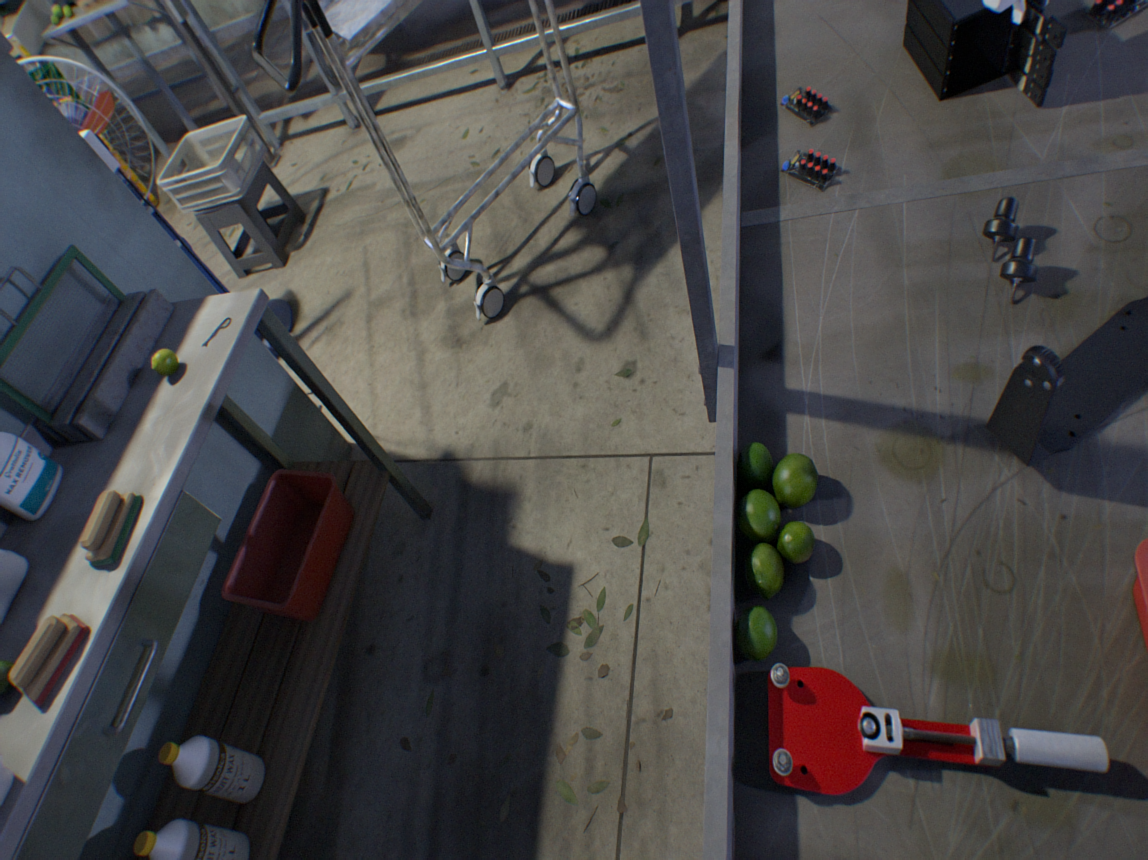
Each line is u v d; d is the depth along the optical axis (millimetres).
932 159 1068
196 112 4386
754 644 749
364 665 1808
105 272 1439
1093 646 676
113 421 1288
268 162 3571
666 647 1545
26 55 3181
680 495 1729
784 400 943
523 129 2878
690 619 1558
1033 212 954
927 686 709
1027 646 696
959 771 663
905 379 894
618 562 1696
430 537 1947
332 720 1757
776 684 729
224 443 1734
